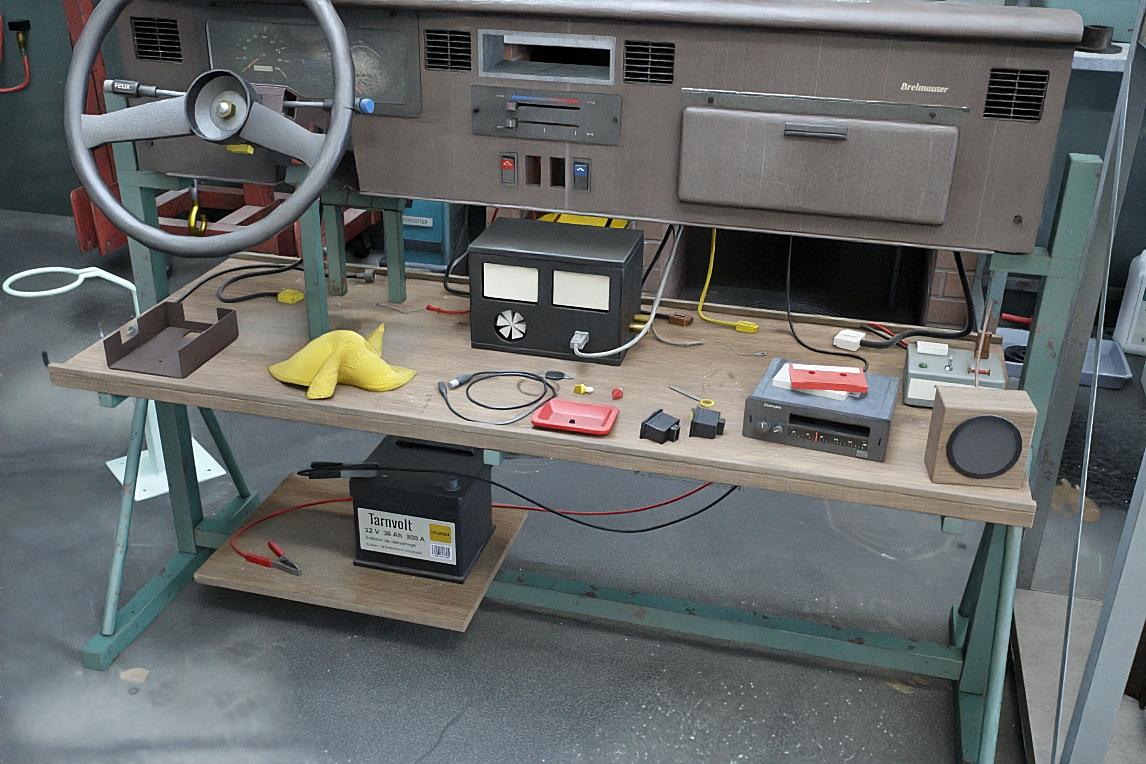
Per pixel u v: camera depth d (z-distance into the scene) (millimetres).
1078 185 1467
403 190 1688
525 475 2516
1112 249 3224
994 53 1399
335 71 1351
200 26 1657
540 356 1748
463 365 1717
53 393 2845
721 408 1601
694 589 2147
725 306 1912
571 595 1966
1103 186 1650
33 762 1731
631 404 1609
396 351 1760
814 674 1935
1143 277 3047
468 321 1870
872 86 1453
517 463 2563
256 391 1603
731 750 1773
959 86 1426
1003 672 1618
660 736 1798
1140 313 3085
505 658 1962
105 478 2481
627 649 1988
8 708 1835
